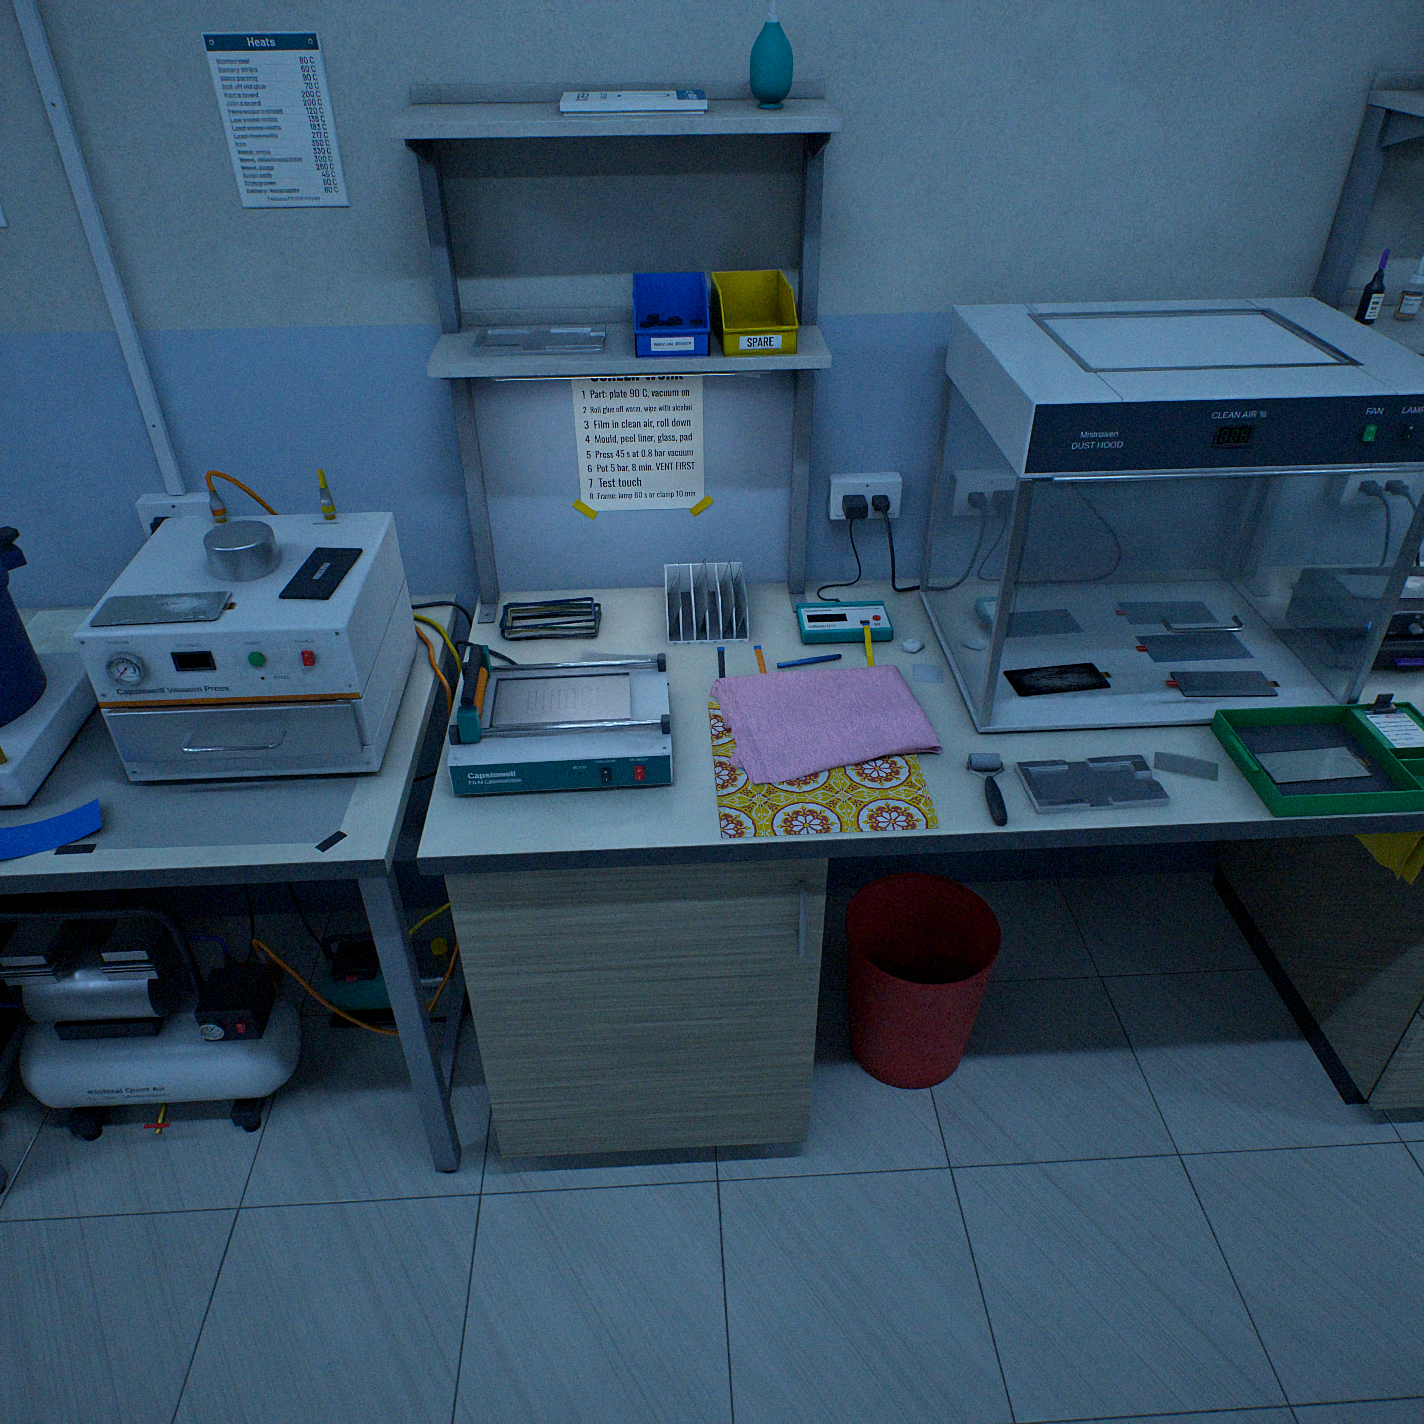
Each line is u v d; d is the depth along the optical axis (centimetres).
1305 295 175.2
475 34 148.4
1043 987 222.4
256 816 147.4
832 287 170.3
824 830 144.2
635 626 187.1
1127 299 174.0
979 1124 197.1
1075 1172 189.3
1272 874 219.5
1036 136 159.6
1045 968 226.5
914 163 160.8
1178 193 165.3
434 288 167.0
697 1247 179.0
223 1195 186.9
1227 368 141.1
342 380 174.2
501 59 150.3
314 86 150.6
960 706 167.3
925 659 178.1
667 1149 193.4
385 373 174.0
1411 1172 188.9
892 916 208.5
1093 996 220.5
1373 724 157.7
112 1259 177.9
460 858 141.0
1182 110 158.8
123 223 159.4
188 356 170.7
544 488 186.7
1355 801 145.0
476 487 180.2
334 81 150.7
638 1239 180.1
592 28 148.8
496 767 147.2
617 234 164.1
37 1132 197.1
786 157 159.4
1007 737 160.8
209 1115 199.5
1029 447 135.4
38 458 178.7
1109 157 161.8
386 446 180.9
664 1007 164.5
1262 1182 187.6
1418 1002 177.6
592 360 155.0
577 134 138.0
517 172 158.5
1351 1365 163.7
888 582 199.2
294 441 179.5
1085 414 133.3
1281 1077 204.7
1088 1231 180.7
